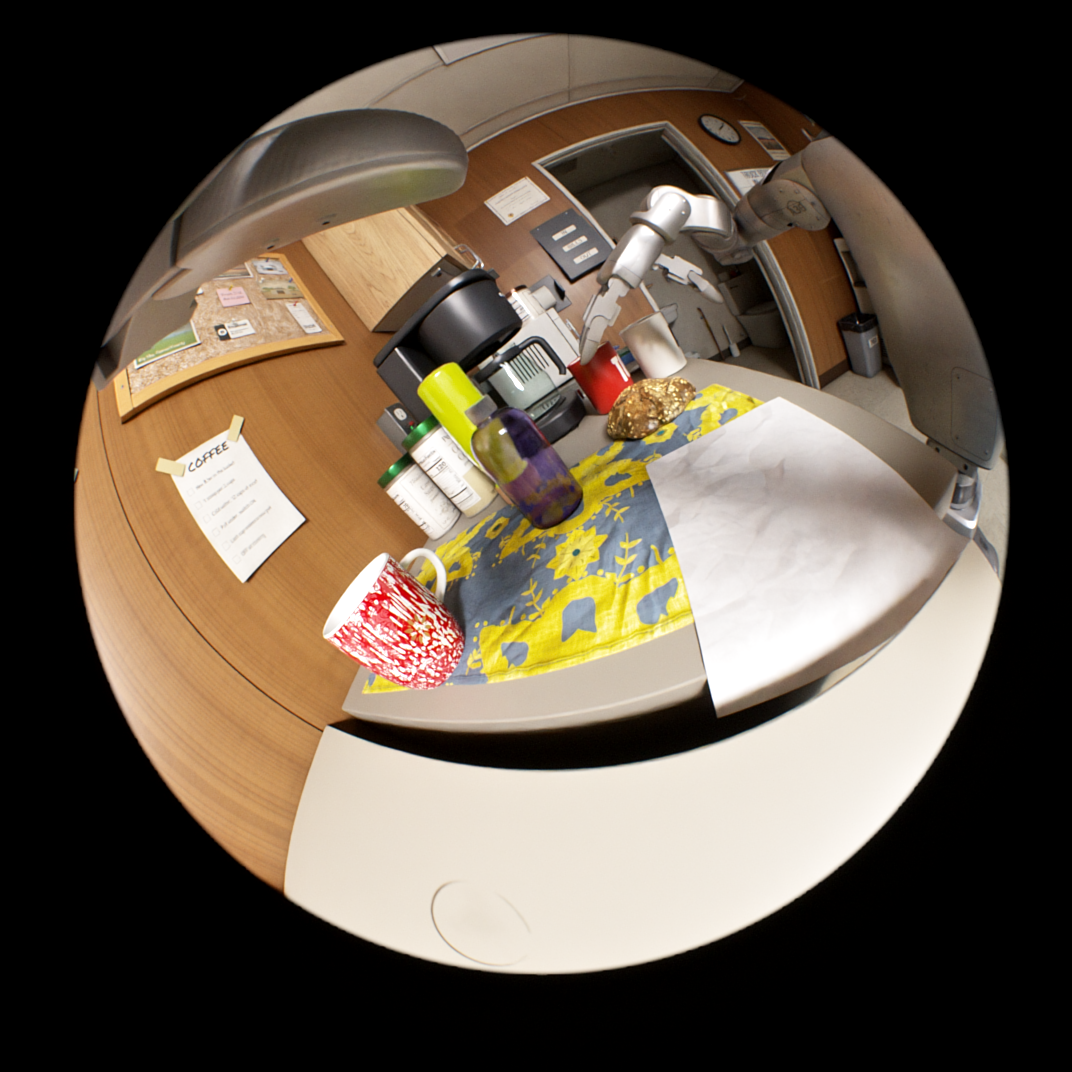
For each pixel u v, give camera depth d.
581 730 0.133
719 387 0.261
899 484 0.061
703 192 1.415
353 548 0.381
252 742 0.107
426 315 0.367
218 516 0.193
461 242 1.024
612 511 0.224
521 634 0.179
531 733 0.144
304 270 0.439
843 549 0.077
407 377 0.418
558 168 1.143
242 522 0.226
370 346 0.630
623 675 0.116
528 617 0.189
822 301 0.867
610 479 0.264
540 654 0.156
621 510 0.217
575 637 0.152
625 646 0.127
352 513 0.408
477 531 0.384
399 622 0.159
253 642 0.181
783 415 0.162
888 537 0.058
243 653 0.162
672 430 0.258
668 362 0.373
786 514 0.114
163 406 0.111
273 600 0.231
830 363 1.078
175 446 0.138
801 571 0.089
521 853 0.052
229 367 0.230
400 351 0.397
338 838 0.062
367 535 0.417
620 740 0.153
